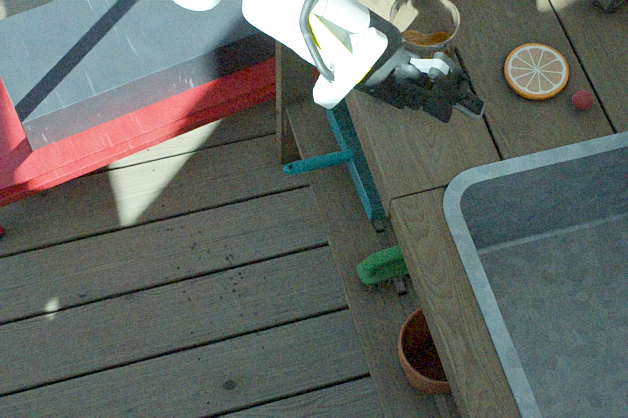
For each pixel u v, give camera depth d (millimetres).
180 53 1952
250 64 2058
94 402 1877
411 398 1670
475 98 1042
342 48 930
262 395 1892
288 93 1908
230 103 2042
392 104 1095
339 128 1859
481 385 1017
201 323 1957
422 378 1563
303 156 1885
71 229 2045
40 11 1991
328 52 937
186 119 2021
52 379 1896
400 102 1065
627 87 1196
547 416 1171
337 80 942
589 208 1261
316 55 932
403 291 2003
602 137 1158
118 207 2072
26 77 1915
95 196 2082
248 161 2132
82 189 2089
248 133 2166
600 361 1205
